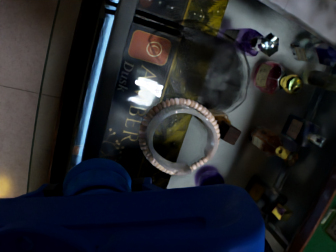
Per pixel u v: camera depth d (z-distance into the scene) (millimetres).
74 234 96
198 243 86
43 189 188
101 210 132
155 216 123
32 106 998
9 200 147
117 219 122
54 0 886
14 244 91
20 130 1017
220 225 106
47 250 92
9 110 977
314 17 212
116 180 198
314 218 310
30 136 1037
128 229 117
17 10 861
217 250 85
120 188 191
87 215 127
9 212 132
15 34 889
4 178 1066
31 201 145
